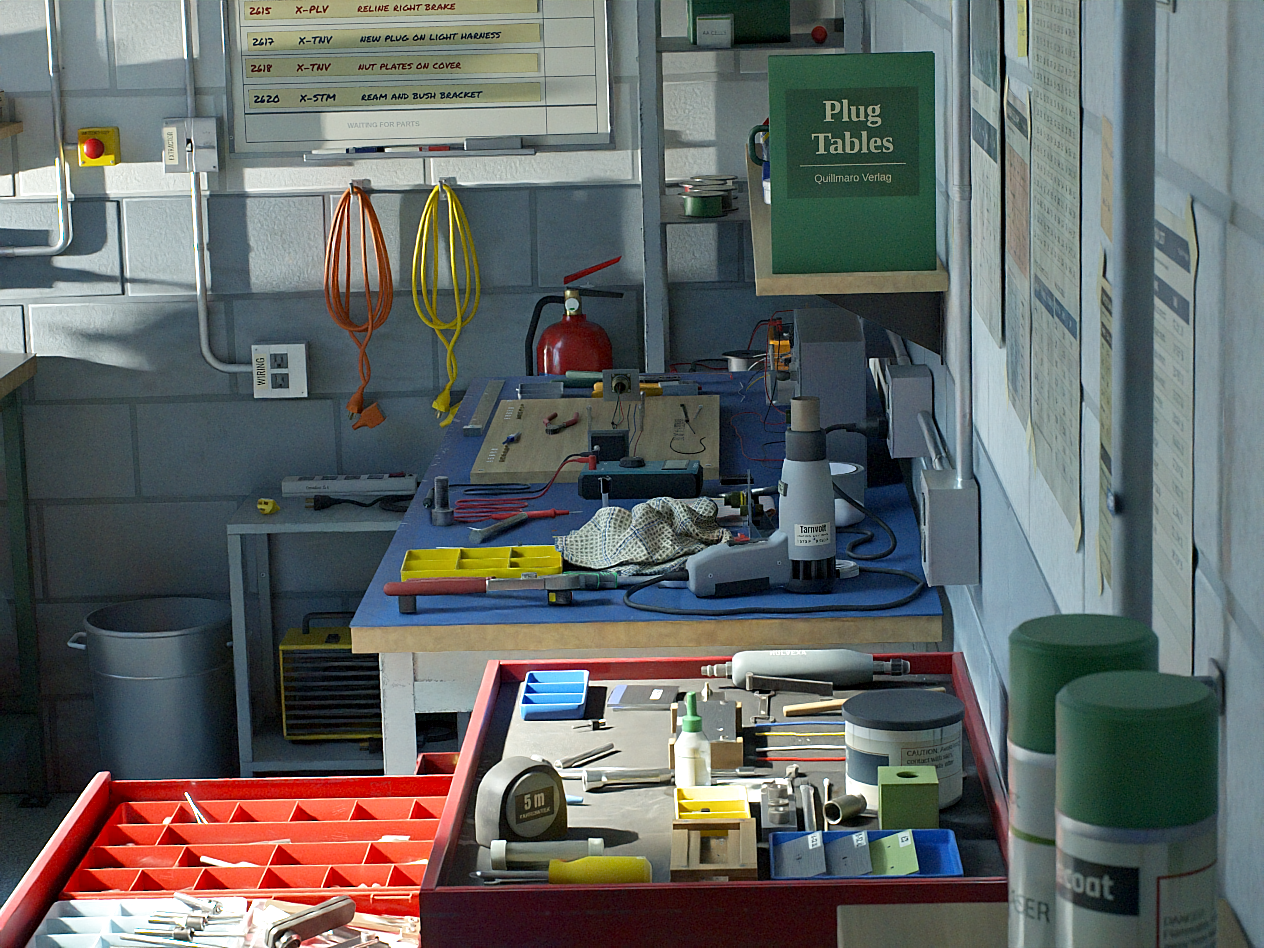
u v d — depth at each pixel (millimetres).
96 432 5913
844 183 3461
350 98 5759
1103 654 1275
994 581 2952
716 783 2563
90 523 5949
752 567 3623
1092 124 2084
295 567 5954
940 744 2461
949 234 3455
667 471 4213
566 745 2689
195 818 2878
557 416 4792
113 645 5640
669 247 5810
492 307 5842
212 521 5941
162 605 5888
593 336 5701
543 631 3543
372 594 3697
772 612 3542
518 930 2256
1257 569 1452
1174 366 1695
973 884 2239
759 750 2651
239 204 5817
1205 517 1603
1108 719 1181
